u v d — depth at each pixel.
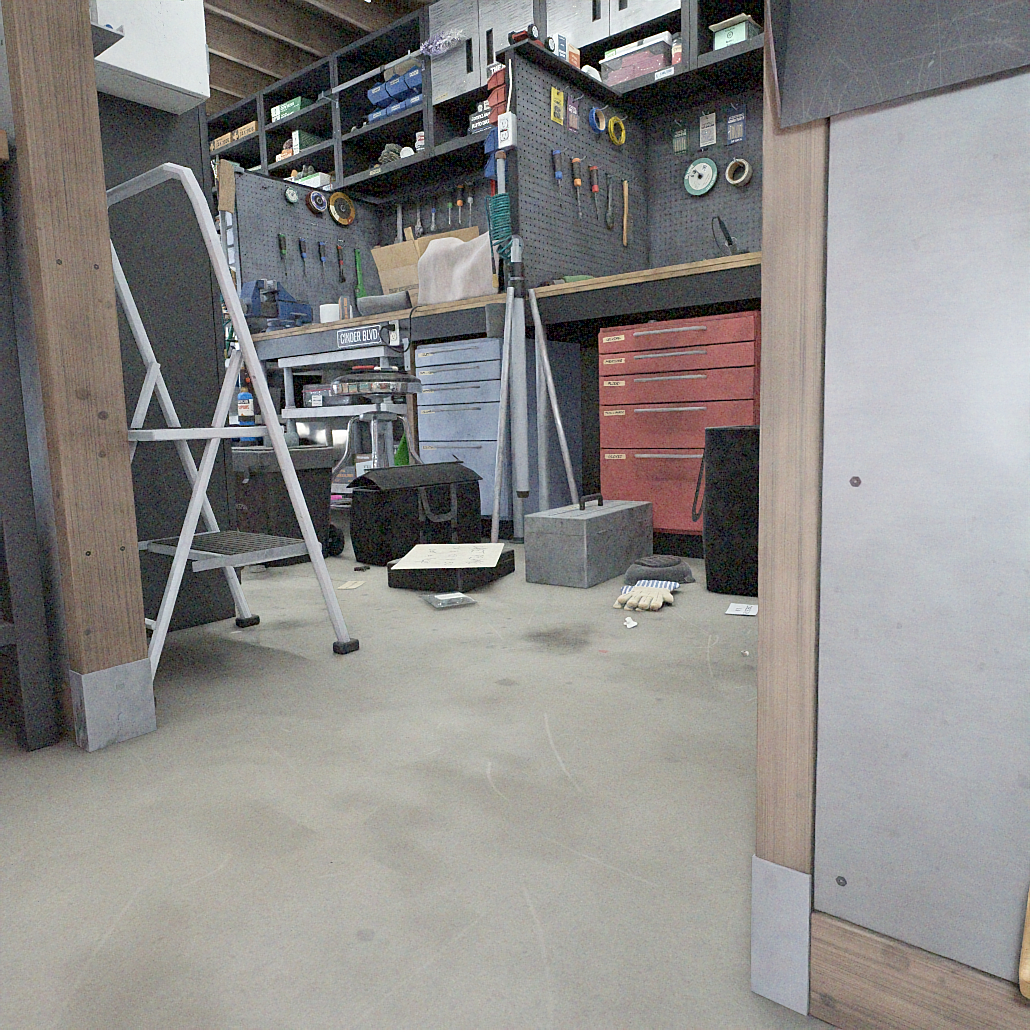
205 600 1.887
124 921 0.753
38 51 1.052
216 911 0.765
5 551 1.121
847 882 0.581
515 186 2.760
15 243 1.121
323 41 4.246
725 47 2.867
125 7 1.535
